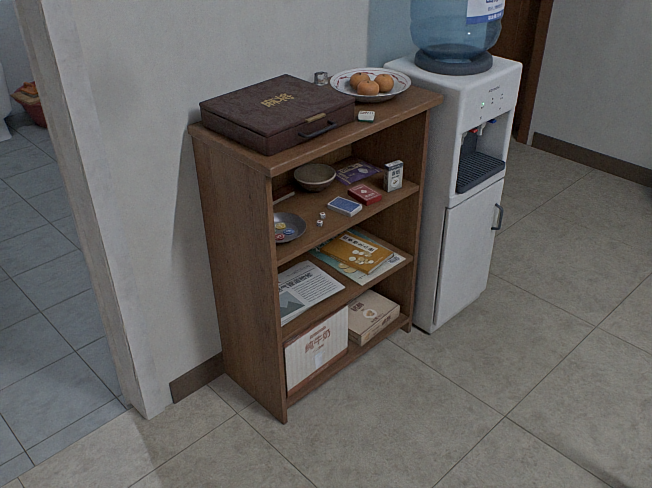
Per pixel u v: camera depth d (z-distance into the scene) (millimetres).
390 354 2220
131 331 1793
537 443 1899
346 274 2024
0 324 2382
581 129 3333
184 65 1574
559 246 2758
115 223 1609
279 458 1867
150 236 1716
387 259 2086
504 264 2654
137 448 1904
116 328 1822
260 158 1469
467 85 1764
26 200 3155
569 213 2983
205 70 1623
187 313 1934
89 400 2064
